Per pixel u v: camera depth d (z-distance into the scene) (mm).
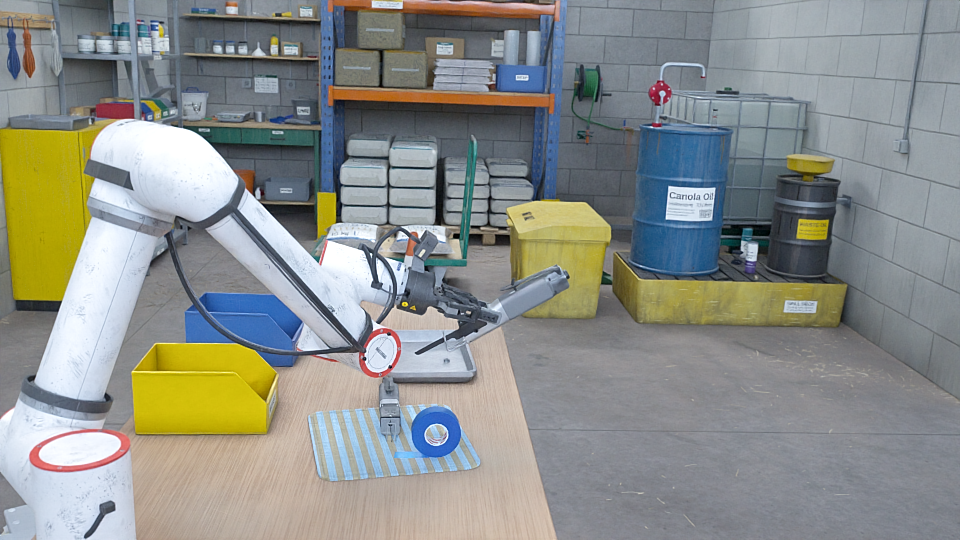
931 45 4600
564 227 5163
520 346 4815
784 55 6499
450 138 8307
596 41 8163
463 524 1364
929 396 4321
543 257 5226
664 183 5271
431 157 7083
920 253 4655
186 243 6866
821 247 5359
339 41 7870
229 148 8215
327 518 1366
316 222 7844
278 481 1475
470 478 1512
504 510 1411
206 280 5886
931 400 4270
